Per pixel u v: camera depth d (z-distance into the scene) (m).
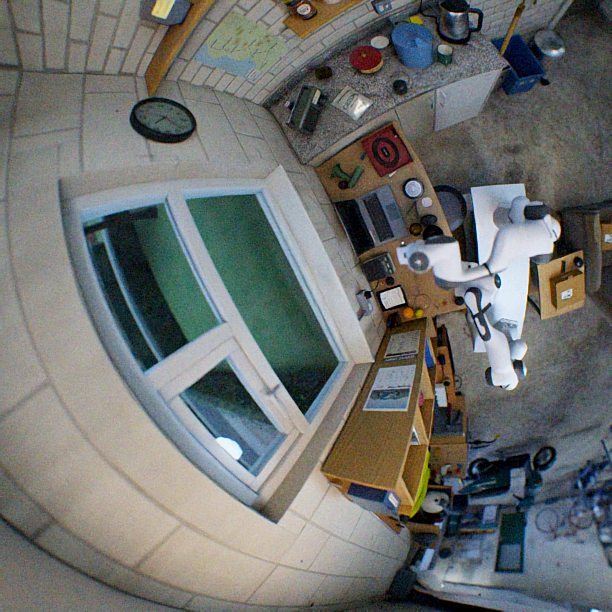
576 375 1.094
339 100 0.789
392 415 0.735
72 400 0.199
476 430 2.154
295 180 1.026
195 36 0.292
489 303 0.750
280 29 0.411
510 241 0.416
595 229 0.460
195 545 0.236
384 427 0.698
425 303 1.249
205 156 0.591
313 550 0.461
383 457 0.573
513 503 2.149
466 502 1.618
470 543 2.005
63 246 0.232
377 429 0.705
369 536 0.727
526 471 1.450
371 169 1.064
